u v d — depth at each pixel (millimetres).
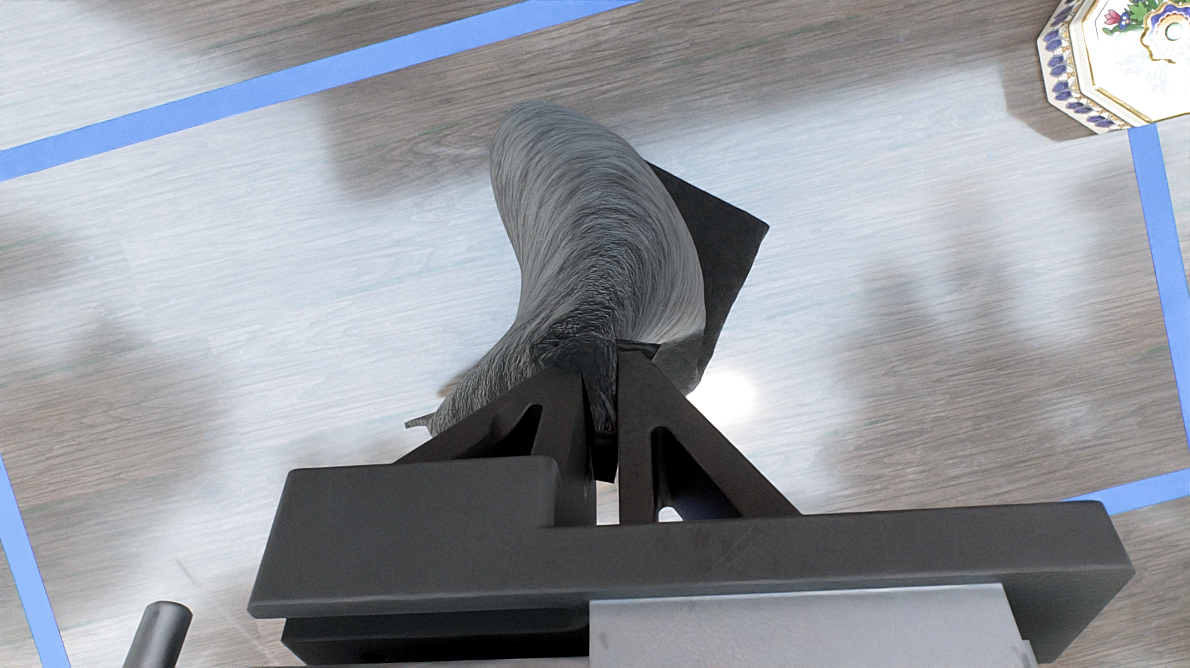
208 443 458
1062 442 457
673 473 128
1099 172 440
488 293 448
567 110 365
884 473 459
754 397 454
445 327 450
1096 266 446
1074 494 460
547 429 107
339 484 88
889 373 453
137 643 83
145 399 455
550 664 80
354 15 432
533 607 80
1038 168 440
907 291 447
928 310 449
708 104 436
